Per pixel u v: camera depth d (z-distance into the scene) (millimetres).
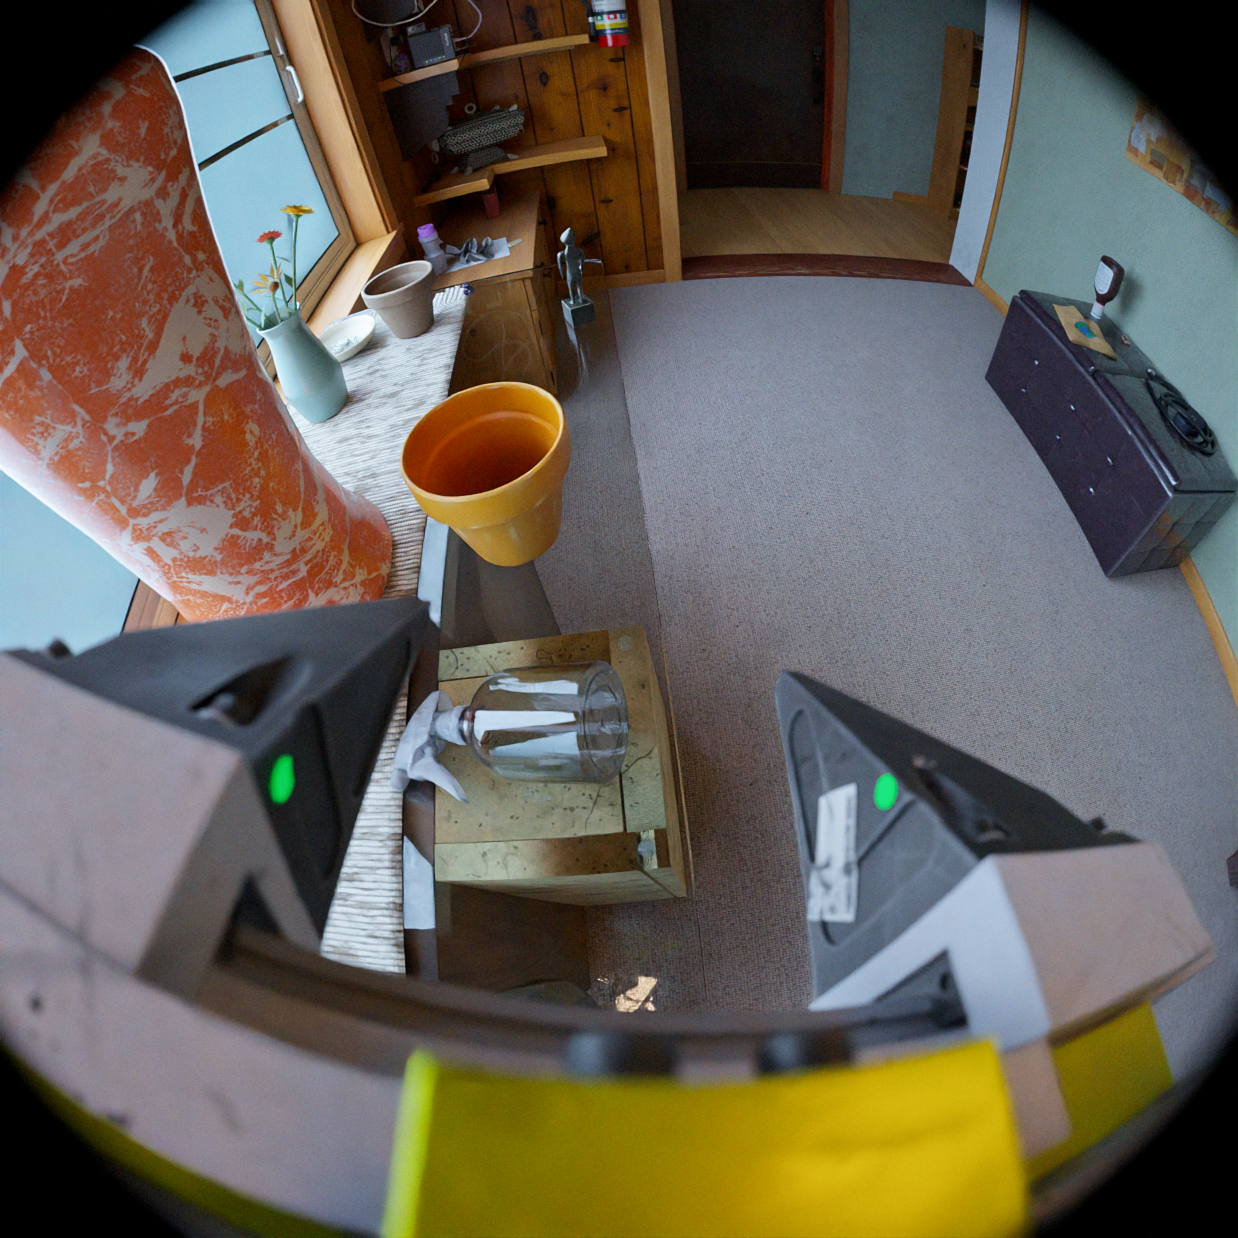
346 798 66
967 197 1807
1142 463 1000
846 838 72
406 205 1322
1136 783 972
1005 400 1598
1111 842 51
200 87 460
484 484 545
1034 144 1217
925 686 1199
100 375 207
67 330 171
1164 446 934
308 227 964
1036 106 1069
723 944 993
